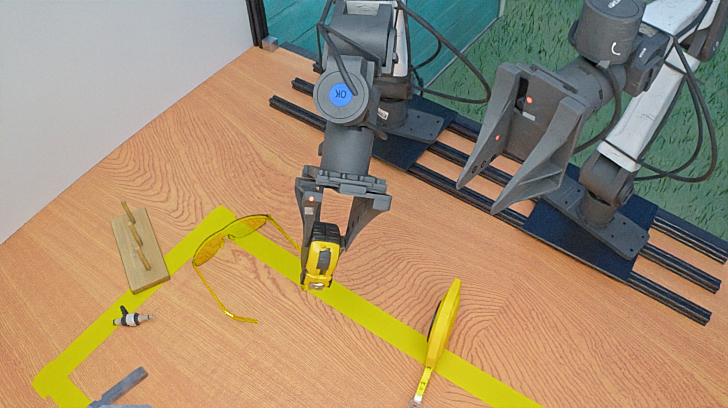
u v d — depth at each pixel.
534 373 0.812
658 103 0.771
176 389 0.805
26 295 0.907
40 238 0.986
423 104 1.153
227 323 0.875
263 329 0.868
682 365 0.806
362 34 0.626
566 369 0.814
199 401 0.794
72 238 0.985
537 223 0.955
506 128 0.542
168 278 0.921
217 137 1.142
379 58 0.614
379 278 0.924
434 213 1.007
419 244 0.965
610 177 0.834
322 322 0.875
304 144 1.123
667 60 0.750
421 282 0.918
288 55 1.314
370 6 0.649
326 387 0.808
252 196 1.040
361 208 0.677
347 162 0.642
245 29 1.294
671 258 0.911
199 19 1.160
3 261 0.953
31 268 0.943
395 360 0.833
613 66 0.542
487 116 0.522
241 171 1.080
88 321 0.877
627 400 0.777
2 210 0.951
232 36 1.269
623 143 0.814
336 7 0.643
